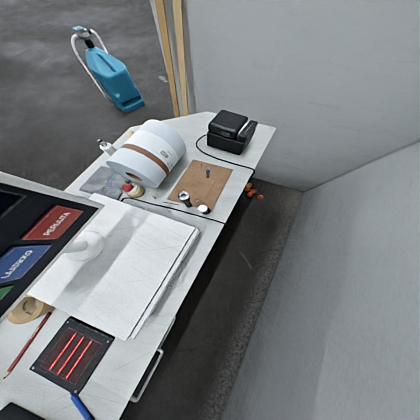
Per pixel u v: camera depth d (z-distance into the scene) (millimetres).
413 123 708
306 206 1465
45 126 2072
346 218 939
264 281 1343
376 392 471
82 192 549
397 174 783
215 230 495
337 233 942
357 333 591
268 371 876
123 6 3548
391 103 664
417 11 439
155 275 349
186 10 600
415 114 673
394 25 474
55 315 408
